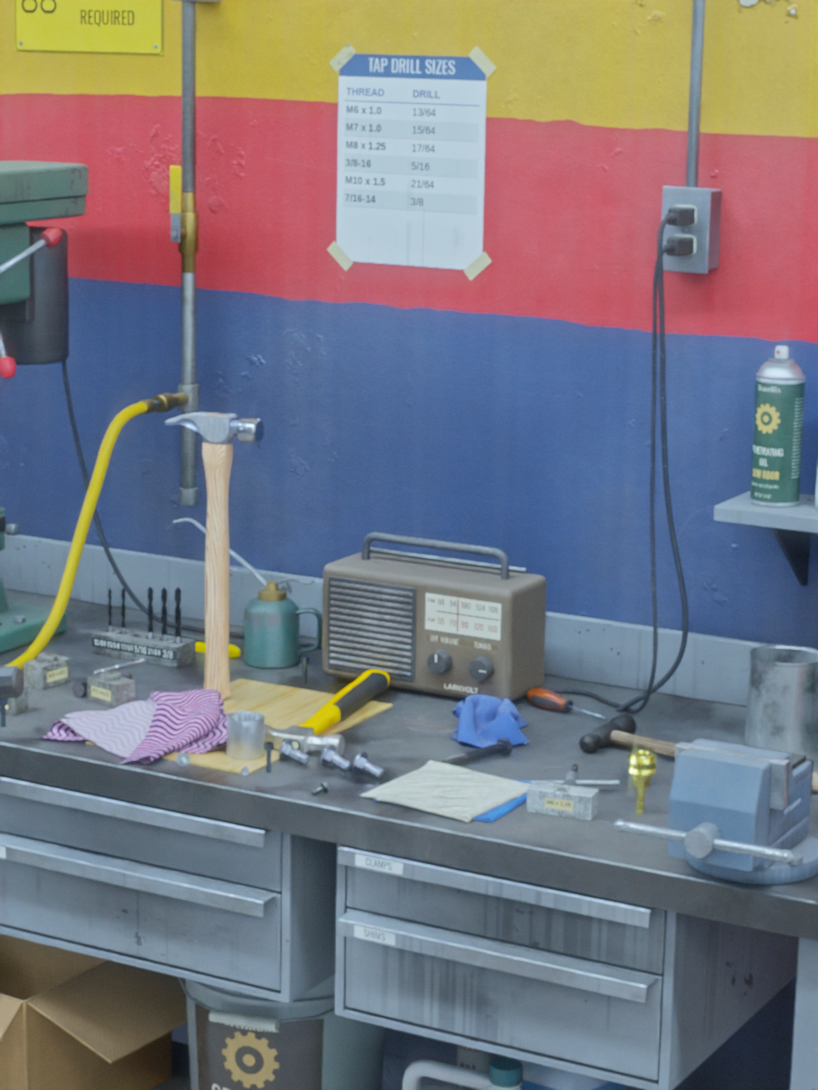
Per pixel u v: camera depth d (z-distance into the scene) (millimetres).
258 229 3696
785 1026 3502
